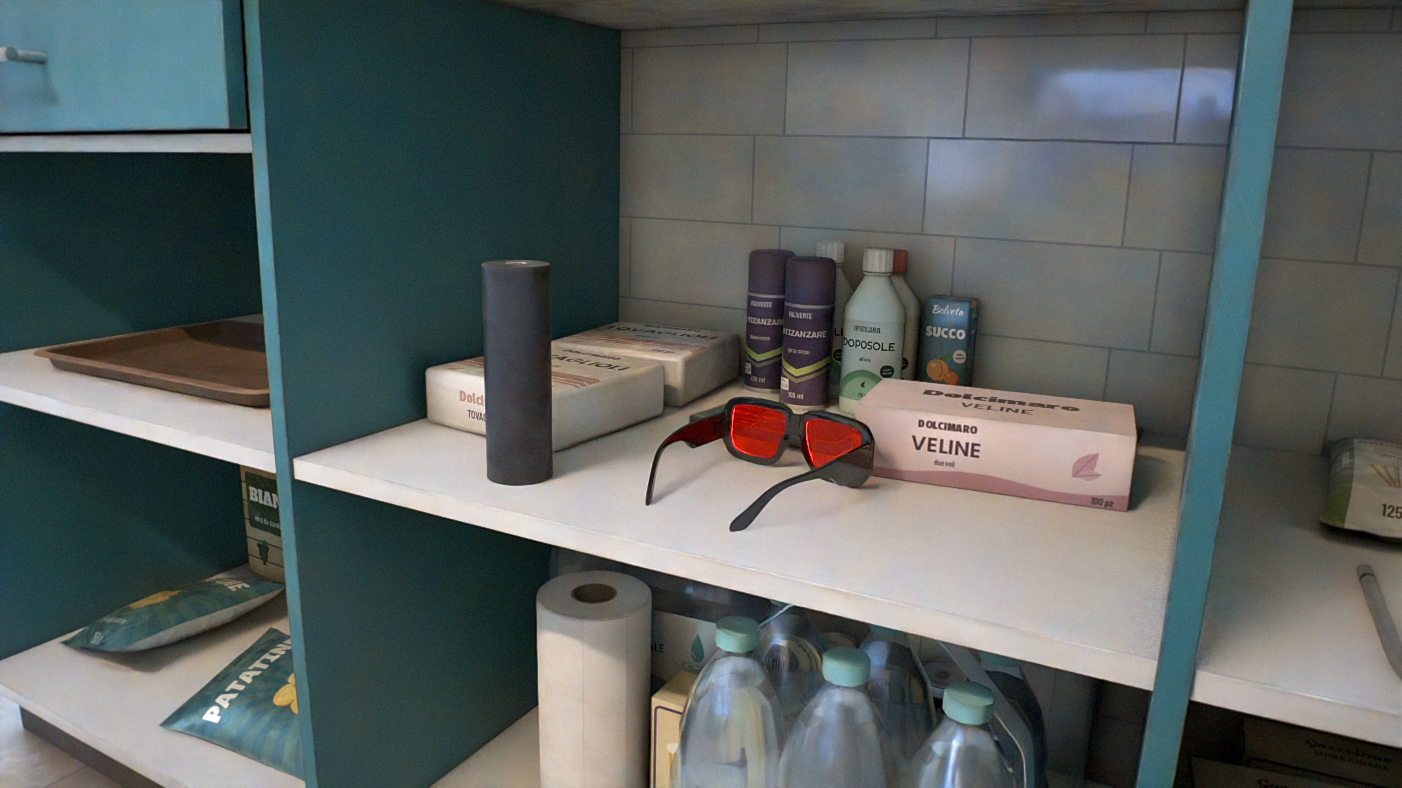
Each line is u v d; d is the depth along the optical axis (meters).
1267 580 0.607
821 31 1.033
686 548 0.640
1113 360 0.957
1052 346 0.983
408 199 0.882
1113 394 0.963
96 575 1.330
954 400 0.809
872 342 0.960
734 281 1.140
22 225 1.184
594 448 0.855
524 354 0.730
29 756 1.214
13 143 0.922
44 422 1.241
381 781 0.947
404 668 0.957
